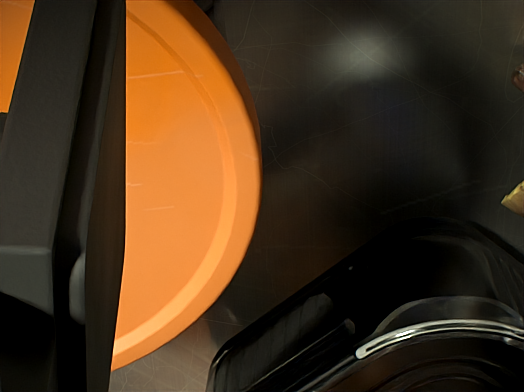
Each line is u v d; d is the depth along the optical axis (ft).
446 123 1.263
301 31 1.194
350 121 1.262
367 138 1.275
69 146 0.364
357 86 1.234
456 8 1.177
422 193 1.321
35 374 0.344
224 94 0.883
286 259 1.382
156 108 0.898
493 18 1.184
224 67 0.872
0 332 0.351
